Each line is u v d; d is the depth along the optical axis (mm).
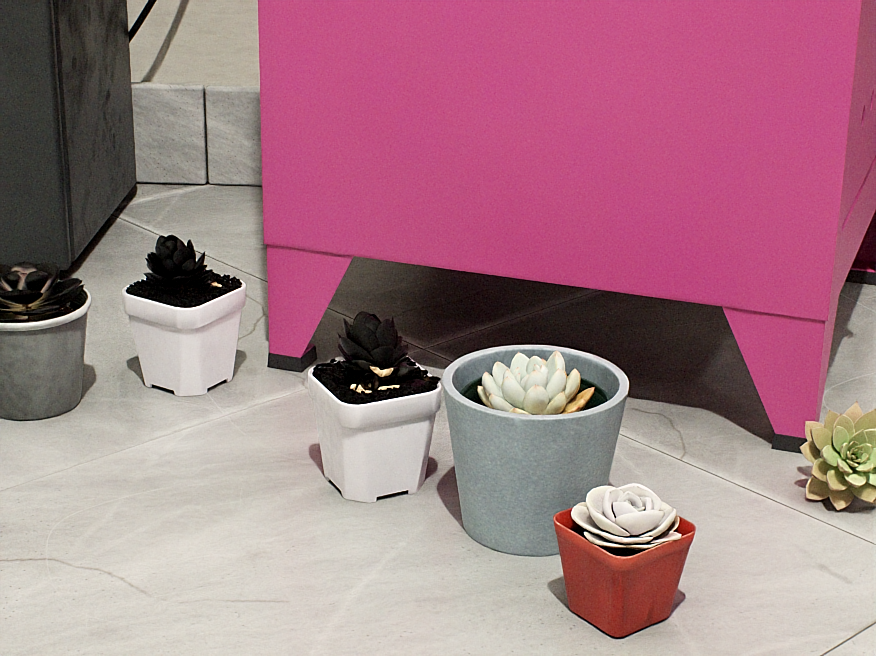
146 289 1192
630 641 910
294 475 1088
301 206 1194
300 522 1029
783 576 976
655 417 1178
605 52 1078
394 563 984
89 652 892
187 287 1199
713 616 935
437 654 895
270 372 1243
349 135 1162
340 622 923
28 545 998
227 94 1638
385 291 1403
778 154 1062
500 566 983
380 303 1377
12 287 1139
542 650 900
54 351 1141
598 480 987
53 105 1355
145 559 984
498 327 1331
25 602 938
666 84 1072
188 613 930
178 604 939
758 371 1119
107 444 1127
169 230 1543
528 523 982
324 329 1323
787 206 1072
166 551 994
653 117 1082
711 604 946
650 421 1172
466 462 985
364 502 1054
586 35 1079
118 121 1553
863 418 1058
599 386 1017
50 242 1397
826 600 952
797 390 1114
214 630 914
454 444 994
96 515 1034
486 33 1102
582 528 934
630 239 1116
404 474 1056
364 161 1165
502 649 901
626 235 1116
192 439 1135
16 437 1135
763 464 1111
